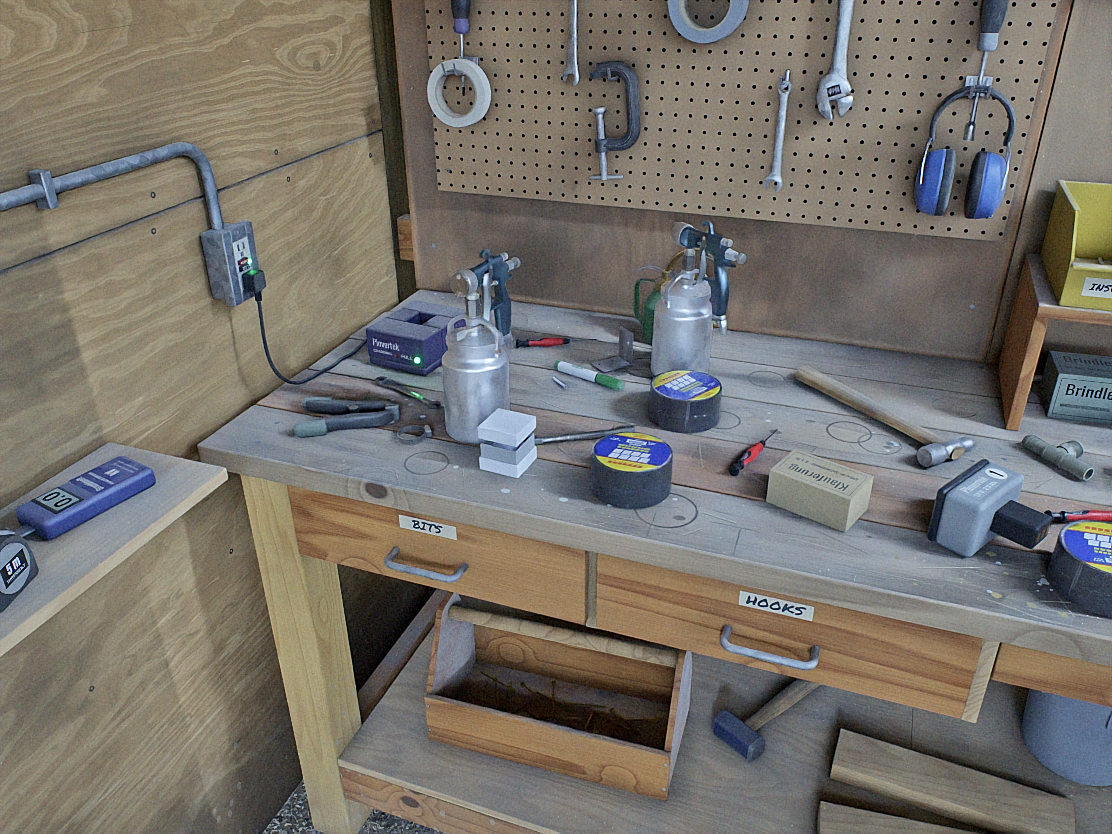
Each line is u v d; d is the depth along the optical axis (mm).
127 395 1270
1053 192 1394
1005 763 1622
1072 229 1233
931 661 1072
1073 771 1575
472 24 1580
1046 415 1382
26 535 1057
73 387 1181
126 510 1100
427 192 1787
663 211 1631
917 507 1174
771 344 1632
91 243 1171
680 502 1191
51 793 1258
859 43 1377
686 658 1543
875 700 1757
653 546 1119
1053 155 1371
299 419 1405
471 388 1279
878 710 1735
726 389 1476
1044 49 1296
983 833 1499
